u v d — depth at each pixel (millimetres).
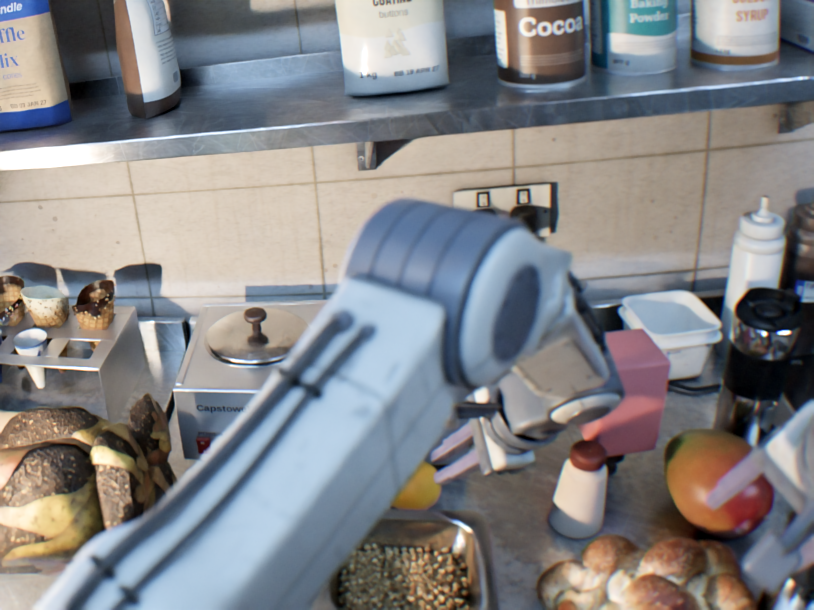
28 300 1103
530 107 655
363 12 771
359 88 800
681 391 761
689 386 754
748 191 813
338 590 621
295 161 1052
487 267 296
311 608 637
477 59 878
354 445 274
